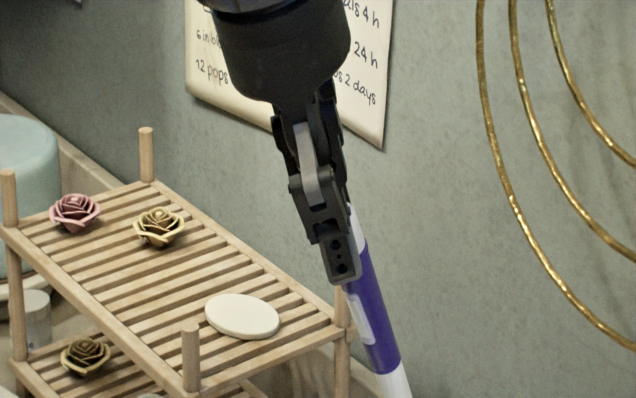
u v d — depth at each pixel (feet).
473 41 3.617
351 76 4.047
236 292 4.140
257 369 3.813
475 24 3.598
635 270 3.323
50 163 5.004
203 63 4.668
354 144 4.118
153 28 4.932
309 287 4.463
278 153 4.452
